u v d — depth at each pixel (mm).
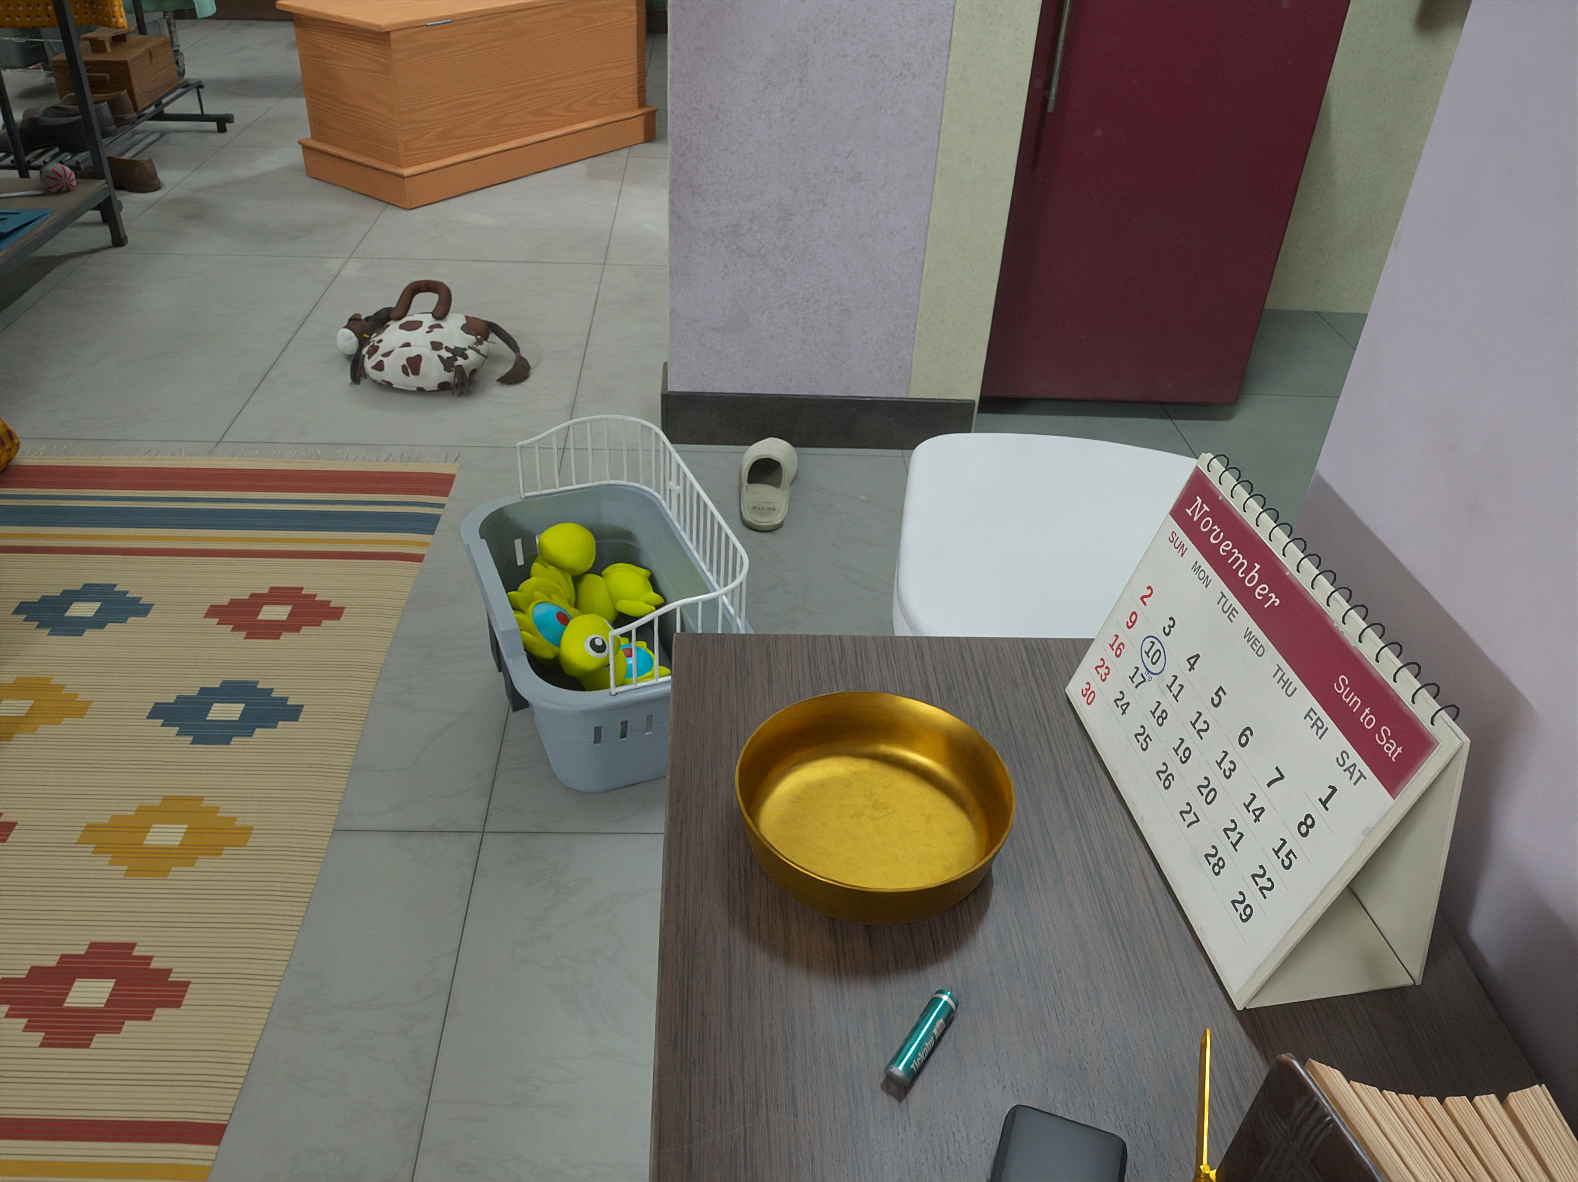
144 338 2383
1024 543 1133
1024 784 590
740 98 1800
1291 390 2452
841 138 1841
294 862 1306
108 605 1660
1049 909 527
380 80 2950
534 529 1617
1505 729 516
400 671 1584
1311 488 691
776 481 2012
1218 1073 463
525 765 1453
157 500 1888
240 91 4016
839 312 2007
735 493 2000
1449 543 559
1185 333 2190
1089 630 1026
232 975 1182
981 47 1770
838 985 489
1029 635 1018
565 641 1382
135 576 1719
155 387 2212
